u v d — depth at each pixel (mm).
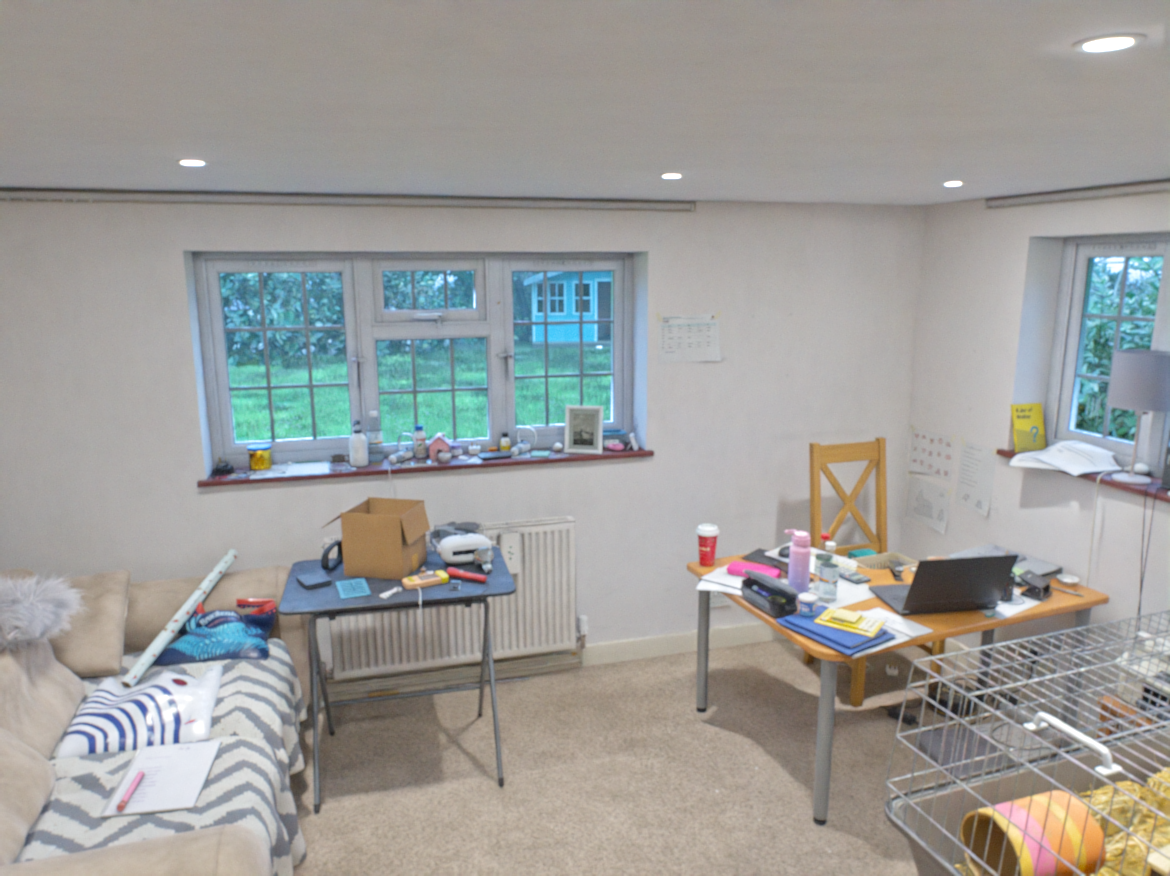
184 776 2232
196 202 3032
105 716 2463
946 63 1171
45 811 2102
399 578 2921
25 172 2437
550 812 2818
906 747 3190
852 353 3932
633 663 3876
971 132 1777
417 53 1105
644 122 1639
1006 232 3425
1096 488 3083
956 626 2753
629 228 3516
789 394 3882
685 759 3118
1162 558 2846
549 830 2728
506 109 1498
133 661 2890
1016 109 1518
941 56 1132
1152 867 1291
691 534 3885
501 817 2793
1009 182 2846
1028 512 3402
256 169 2387
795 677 3737
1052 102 1454
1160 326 2995
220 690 2697
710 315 3694
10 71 1196
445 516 3542
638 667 3837
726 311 3712
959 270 3700
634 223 3517
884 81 1284
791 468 3964
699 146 1967
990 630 3439
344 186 2891
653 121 1628
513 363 3706
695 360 3711
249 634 3006
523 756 3142
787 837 2690
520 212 3378
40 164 2254
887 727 3329
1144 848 1480
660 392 3702
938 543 3943
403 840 2683
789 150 2041
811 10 927
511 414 3742
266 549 3364
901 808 1487
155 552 3249
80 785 2181
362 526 2911
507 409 3732
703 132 1763
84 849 1973
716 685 3669
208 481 3224
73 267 2982
